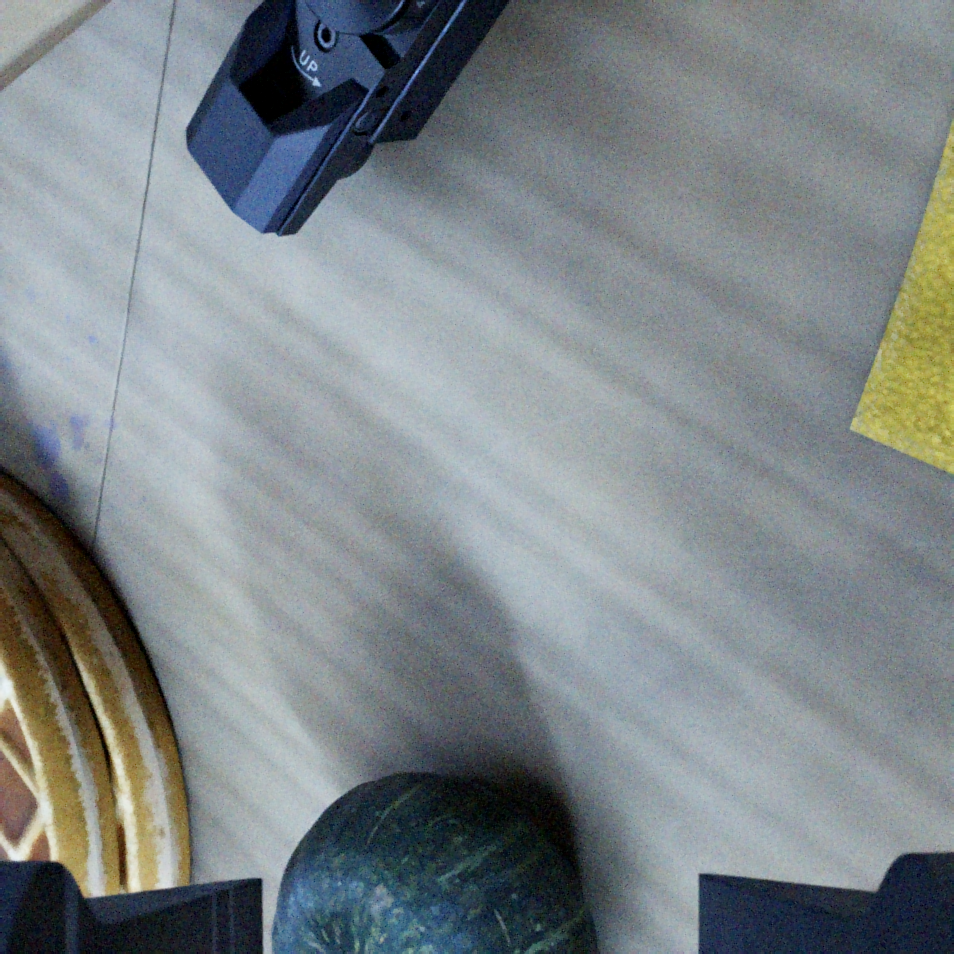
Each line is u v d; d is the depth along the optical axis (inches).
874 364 9.86
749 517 10.81
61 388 15.83
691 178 10.47
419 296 12.33
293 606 14.26
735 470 10.79
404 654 13.44
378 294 12.62
